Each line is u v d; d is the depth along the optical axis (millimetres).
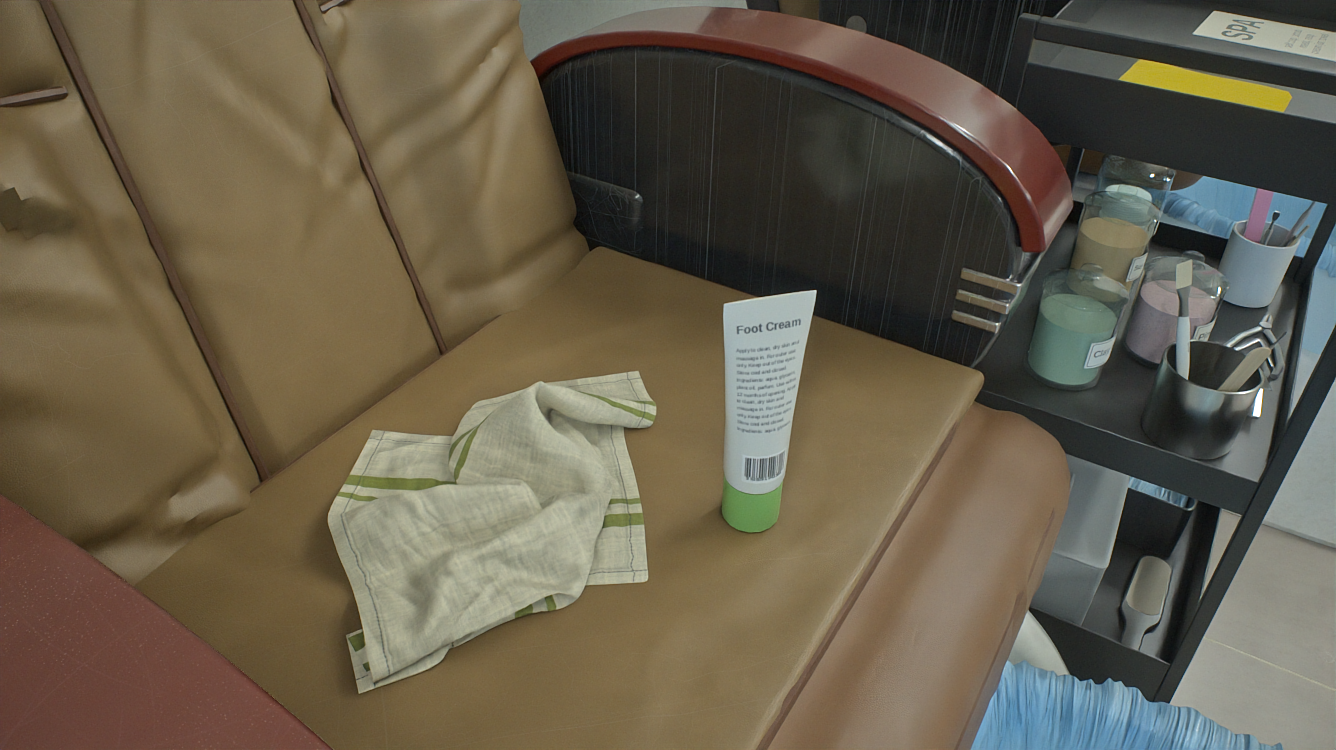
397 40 773
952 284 818
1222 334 1170
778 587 617
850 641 597
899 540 665
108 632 328
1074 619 1212
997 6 1345
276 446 729
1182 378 953
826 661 584
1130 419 1036
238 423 710
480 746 523
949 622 612
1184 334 985
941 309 835
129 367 596
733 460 622
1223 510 1606
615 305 872
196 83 663
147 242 651
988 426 781
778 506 651
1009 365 1109
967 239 792
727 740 529
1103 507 1235
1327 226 1220
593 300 877
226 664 329
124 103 627
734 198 889
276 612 591
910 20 1415
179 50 653
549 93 940
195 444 632
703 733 532
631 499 674
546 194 884
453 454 689
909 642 596
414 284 834
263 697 324
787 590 617
